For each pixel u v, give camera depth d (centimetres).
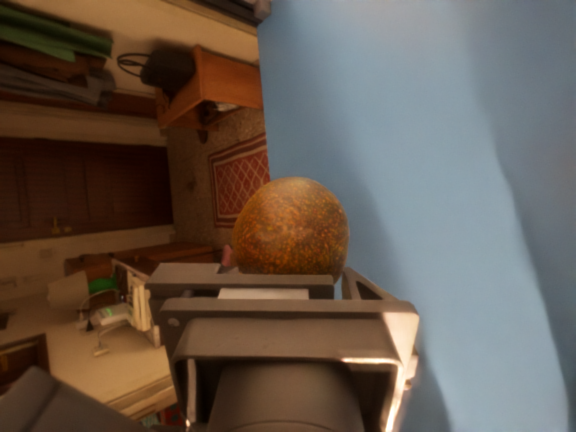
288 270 14.7
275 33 63.7
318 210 15.0
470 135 37.6
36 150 245.1
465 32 37.0
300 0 57.5
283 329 11.2
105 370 118.6
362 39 48.0
